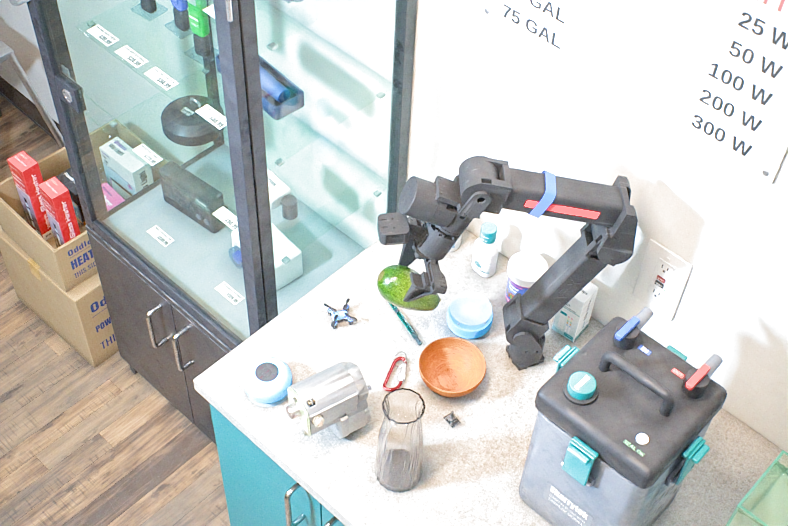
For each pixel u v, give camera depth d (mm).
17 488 2787
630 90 1687
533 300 1870
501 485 1840
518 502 1820
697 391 1580
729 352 1869
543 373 1992
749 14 1460
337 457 1861
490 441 1894
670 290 1880
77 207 2920
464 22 1877
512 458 1874
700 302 1851
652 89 1654
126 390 2991
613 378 1612
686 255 1811
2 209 2834
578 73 1753
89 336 2934
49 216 2770
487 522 1794
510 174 1658
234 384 1949
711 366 1598
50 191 2686
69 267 2775
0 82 3683
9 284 3213
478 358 1959
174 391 2784
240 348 2000
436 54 1978
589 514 1685
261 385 1890
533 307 1867
